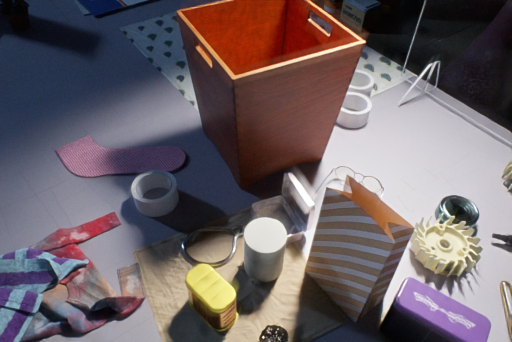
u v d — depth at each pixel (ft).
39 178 3.301
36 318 2.500
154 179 3.170
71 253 2.781
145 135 3.664
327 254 2.472
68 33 4.901
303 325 2.490
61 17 5.175
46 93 4.081
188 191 3.218
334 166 3.416
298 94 2.718
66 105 3.952
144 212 3.028
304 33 3.182
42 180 3.287
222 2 3.027
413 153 3.529
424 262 2.765
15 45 4.704
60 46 4.696
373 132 3.713
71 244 2.832
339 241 2.339
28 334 2.416
